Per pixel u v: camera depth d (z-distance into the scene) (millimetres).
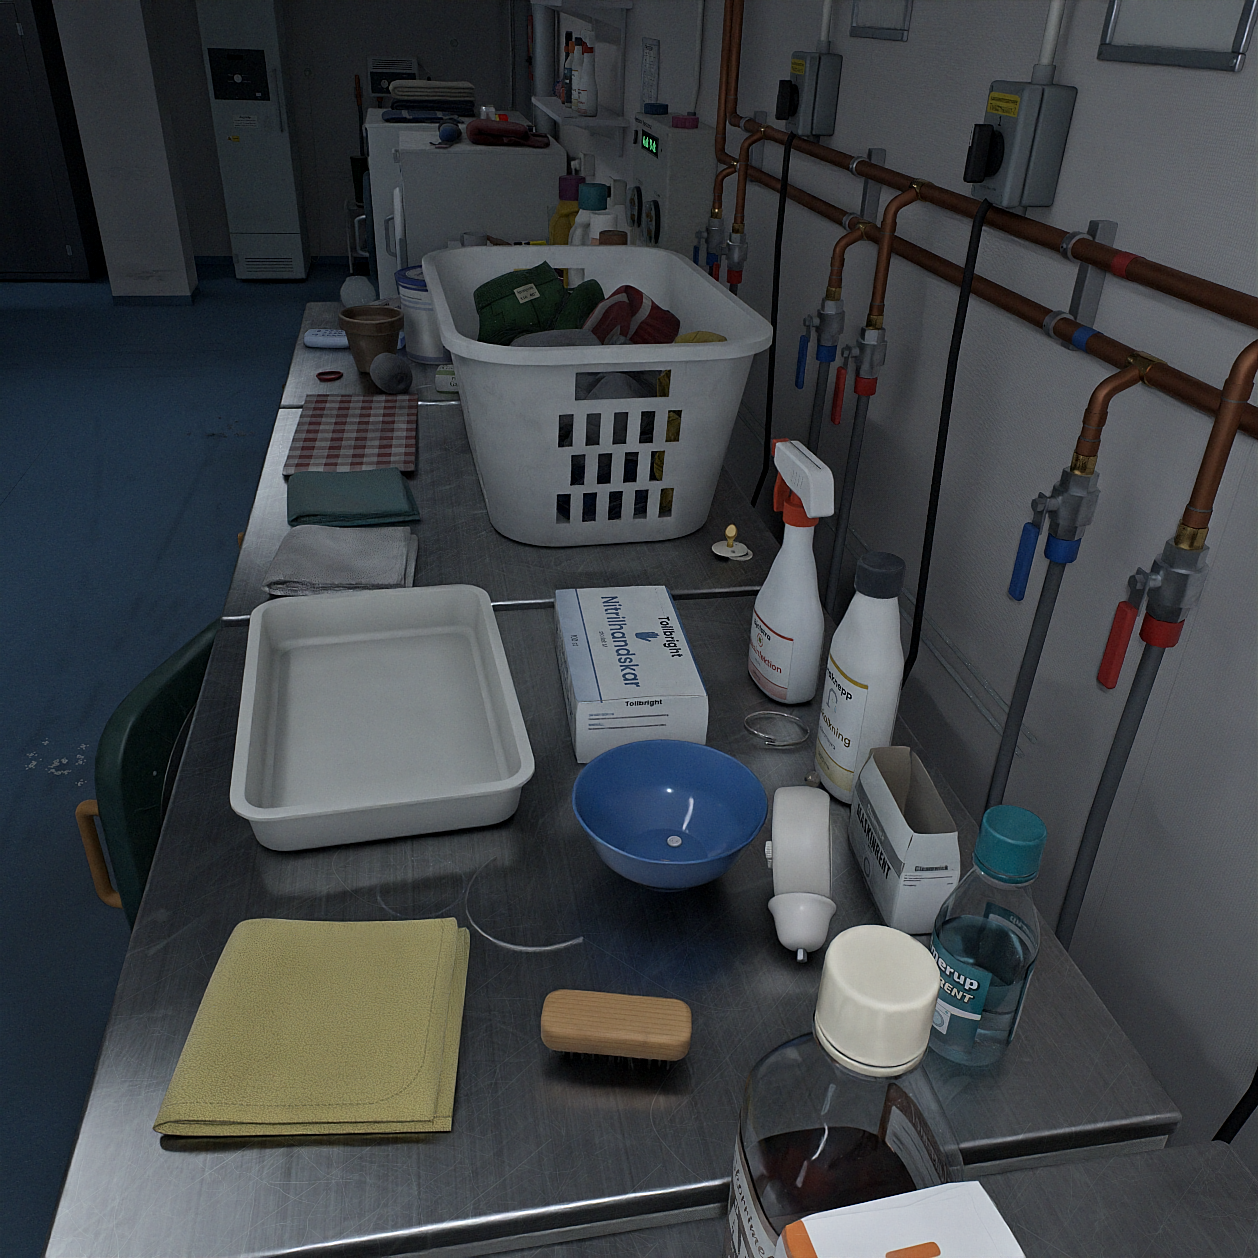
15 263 7214
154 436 4912
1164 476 1083
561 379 1222
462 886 838
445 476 1552
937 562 1573
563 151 4327
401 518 1415
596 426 1319
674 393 1262
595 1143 654
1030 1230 596
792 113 1848
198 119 7501
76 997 2191
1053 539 1119
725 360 1255
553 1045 689
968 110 1412
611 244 1861
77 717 3021
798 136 2020
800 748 1008
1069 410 1232
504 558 1331
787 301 2133
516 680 1093
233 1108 651
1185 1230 600
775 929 809
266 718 1004
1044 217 1259
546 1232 628
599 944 791
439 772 953
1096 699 1216
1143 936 1163
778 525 2273
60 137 6915
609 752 883
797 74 1832
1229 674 1012
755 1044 719
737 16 2209
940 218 1502
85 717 3022
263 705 1002
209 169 7659
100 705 3074
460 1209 616
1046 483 1286
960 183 1443
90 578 3725
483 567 1308
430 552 1339
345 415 1739
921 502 1612
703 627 1198
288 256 7422
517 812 916
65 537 3993
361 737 995
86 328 6391
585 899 830
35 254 7208
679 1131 663
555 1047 689
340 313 1923
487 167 4305
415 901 823
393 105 5063
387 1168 636
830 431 1951
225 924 797
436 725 1015
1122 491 1148
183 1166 634
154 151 6483
